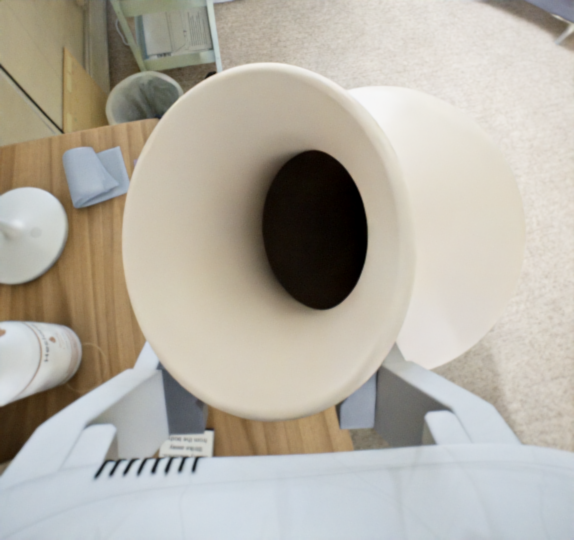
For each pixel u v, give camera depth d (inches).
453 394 2.86
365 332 2.43
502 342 49.50
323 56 66.78
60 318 18.81
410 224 2.30
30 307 18.90
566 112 65.16
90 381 17.76
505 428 2.54
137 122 23.49
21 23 35.16
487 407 2.71
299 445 17.24
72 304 19.13
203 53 57.08
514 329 50.24
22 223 19.75
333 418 17.79
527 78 67.56
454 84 65.95
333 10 71.17
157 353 3.14
